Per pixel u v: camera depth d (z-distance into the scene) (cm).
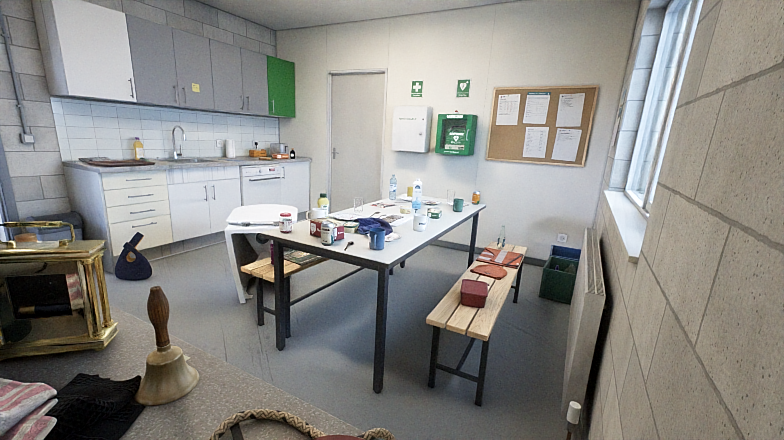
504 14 351.3
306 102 488.0
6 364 56.8
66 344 59.0
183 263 338.3
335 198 503.2
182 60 355.7
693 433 49.9
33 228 290.2
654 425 66.5
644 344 83.0
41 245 57.0
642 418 74.7
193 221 365.1
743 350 40.9
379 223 214.4
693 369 53.5
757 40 53.3
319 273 330.4
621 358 105.7
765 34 51.0
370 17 412.9
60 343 58.5
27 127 291.9
